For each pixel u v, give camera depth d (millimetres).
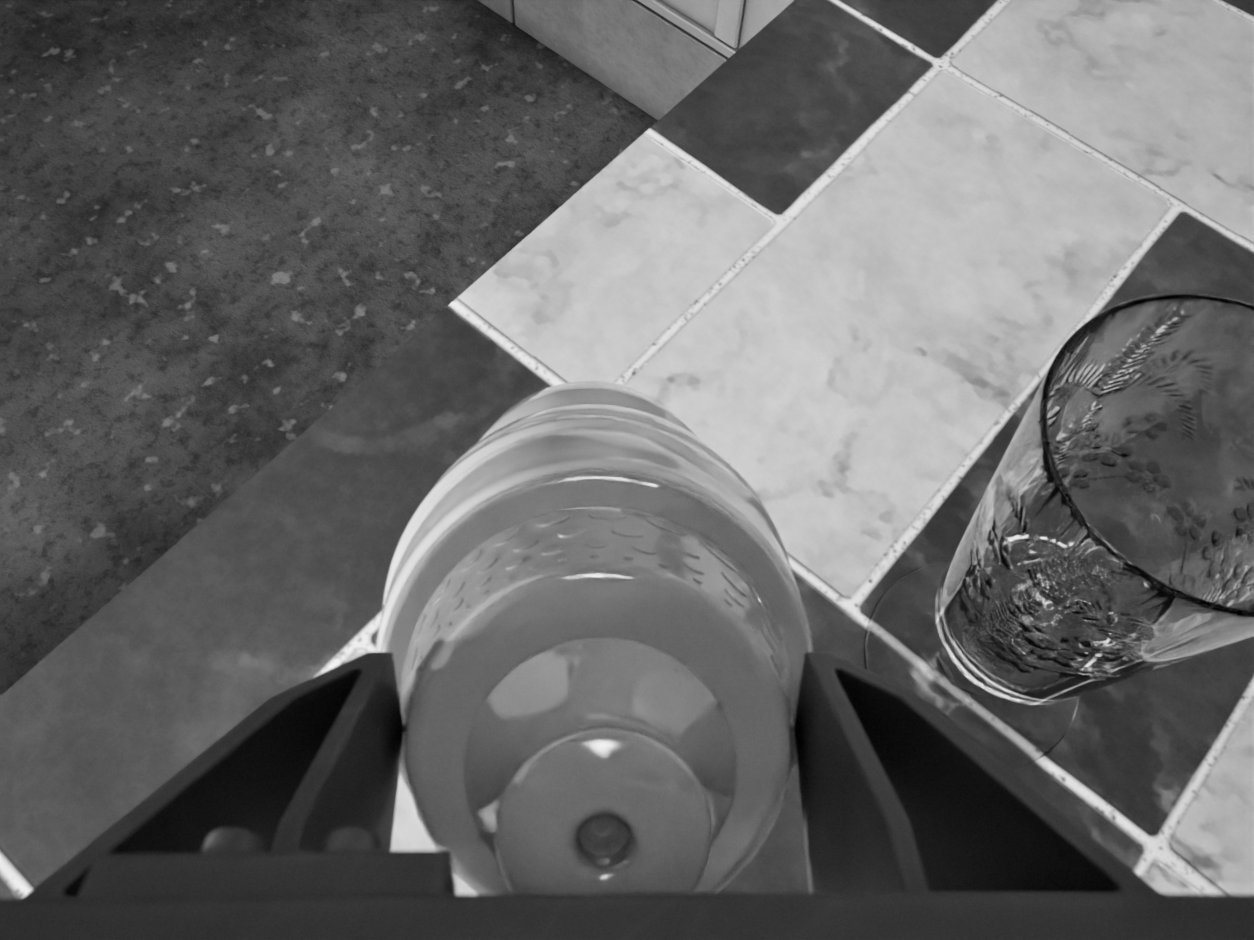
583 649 125
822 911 65
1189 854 358
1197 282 459
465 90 1452
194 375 1251
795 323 445
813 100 498
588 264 455
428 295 1308
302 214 1356
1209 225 472
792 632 158
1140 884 103
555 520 146
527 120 1432
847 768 111
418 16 1509
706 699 126
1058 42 518
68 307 1287
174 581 390
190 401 1236
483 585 135
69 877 102
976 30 520
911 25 521
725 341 440
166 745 365
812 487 413
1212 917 65
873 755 108
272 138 1407
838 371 435
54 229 1335
